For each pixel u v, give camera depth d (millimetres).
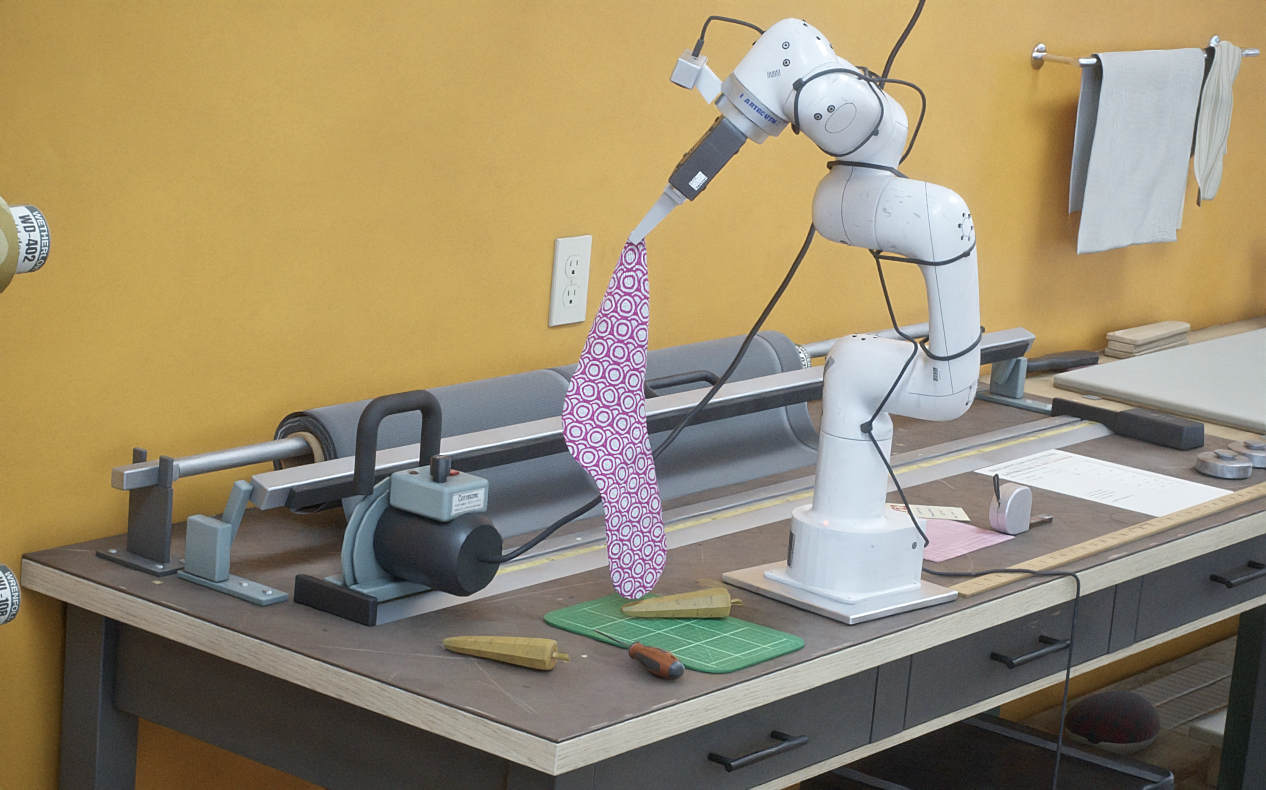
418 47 3514
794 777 3154
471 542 3027
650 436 3767
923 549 3325
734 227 4104
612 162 3856
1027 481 3910
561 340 3847
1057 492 3867
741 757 3001
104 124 3147
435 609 3111
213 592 3102
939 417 3199
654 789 2944
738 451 3890
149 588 3096
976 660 3415
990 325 4718
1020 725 4380
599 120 3817
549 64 3714
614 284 3031
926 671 3328
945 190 3096
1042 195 4765
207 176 3283
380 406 3046
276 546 3293
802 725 3142
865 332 4427
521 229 3736
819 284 4302
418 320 3615
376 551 3073
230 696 3089
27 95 3055
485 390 3554
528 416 3583
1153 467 4059
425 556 3030
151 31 3173
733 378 3912
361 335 3538
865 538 3240
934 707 3360
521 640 2940
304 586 3081
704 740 2998
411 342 3613
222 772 3501
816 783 4065
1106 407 4569
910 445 4060
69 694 3218
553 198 3774
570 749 2759
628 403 3047
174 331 3291
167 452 3321
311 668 2928
